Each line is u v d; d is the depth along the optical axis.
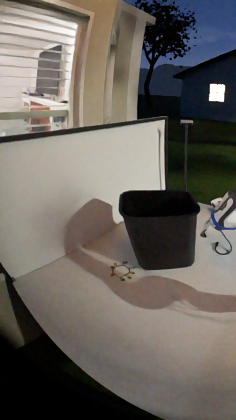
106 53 1.084
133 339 0.222
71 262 0.504
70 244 0.594
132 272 0.638
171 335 0.313
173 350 0.228
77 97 0.921
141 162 1.300
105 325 0.232
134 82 2.201
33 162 0.505
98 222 0.847
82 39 0.913
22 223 0.342
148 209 0.891
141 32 2.197
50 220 0.522
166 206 0.935
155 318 0.389
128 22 1.952
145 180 1.338
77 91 0.921
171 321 0.396
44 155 0.574
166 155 1.581
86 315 0.229
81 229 0.707
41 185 0.527
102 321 0.246
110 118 1.767
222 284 0.686
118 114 1.980
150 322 0.356
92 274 0.505
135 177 1.231
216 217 0.799
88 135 0.857
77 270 0.475
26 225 0.362
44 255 0.387
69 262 0.495
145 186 1.334
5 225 0.230
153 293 0.542
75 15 0.832
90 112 1.002
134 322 0.324
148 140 1.379
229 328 0.401
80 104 0.924
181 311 0.470
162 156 1.558
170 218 0.708
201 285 0.664
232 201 0.755
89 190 0.829
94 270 0.540
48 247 0.439
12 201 0.329
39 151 0.548
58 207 0.598
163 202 0.929
